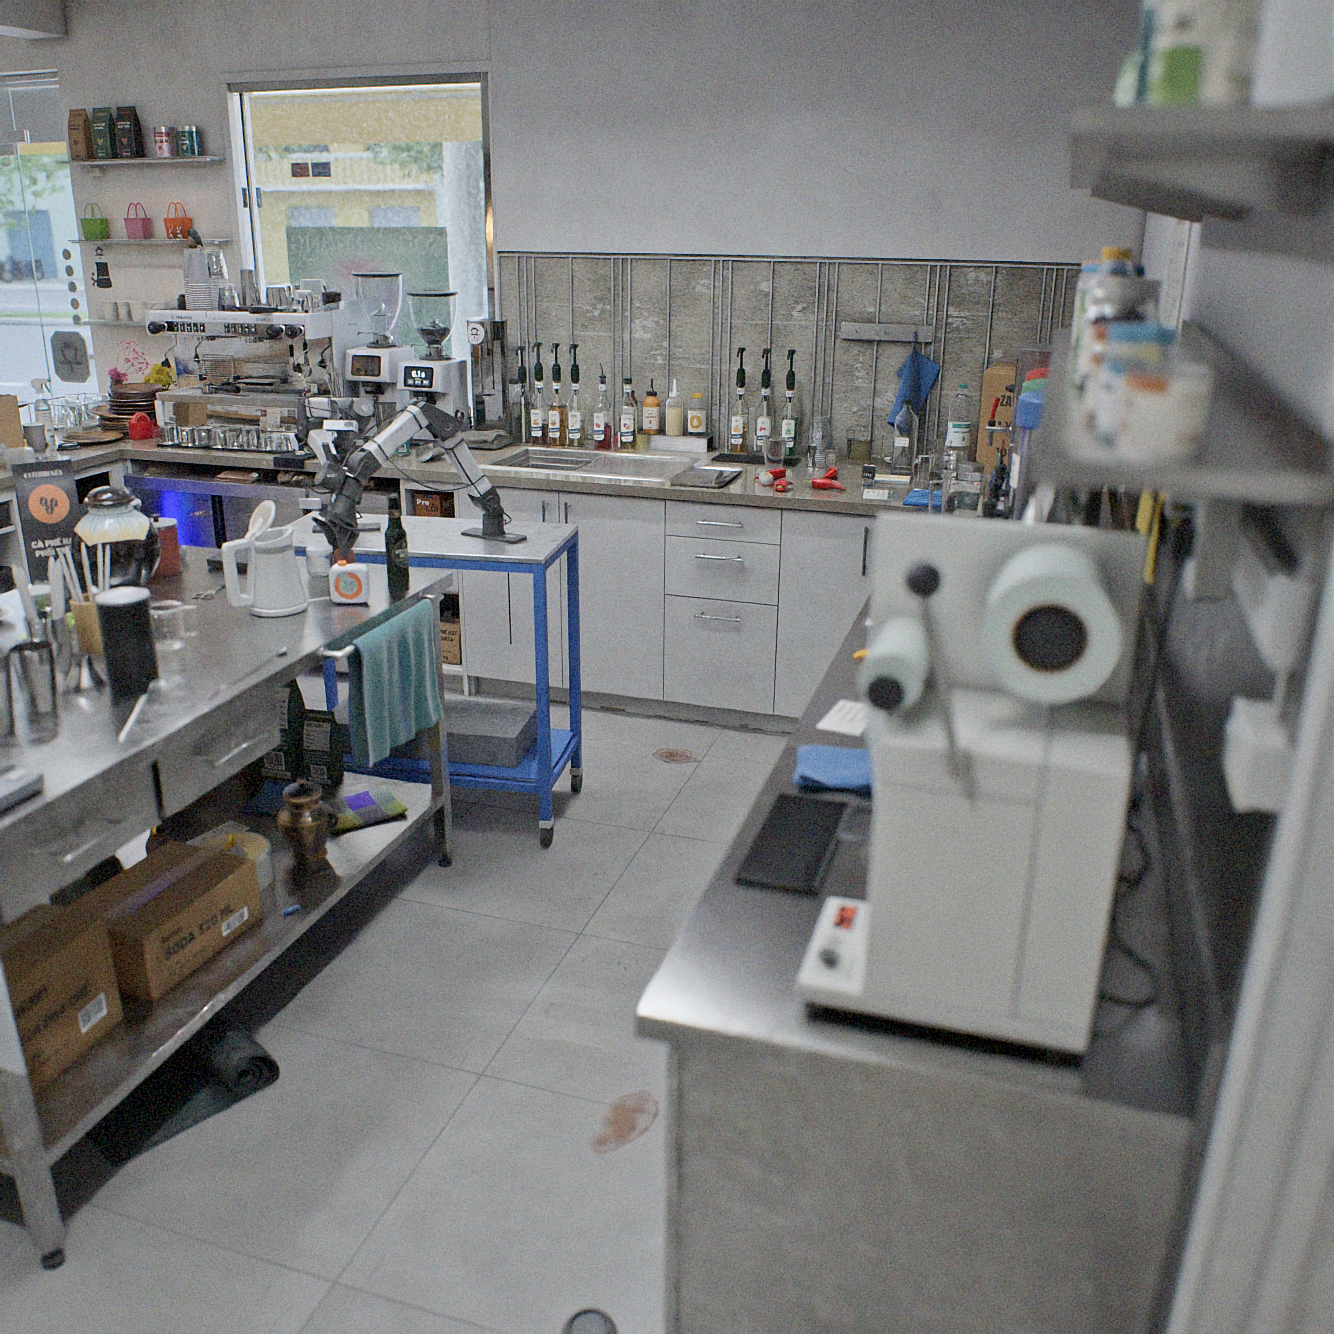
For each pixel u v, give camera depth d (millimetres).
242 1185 2338
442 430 3314
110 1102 2228
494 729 3668
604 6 4537
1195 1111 1261
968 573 1390
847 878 1719
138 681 2387
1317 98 1309
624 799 3944
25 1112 2024
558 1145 2457
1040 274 4384
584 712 4637
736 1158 1450
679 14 4465
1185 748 1764
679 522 4267
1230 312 1840
